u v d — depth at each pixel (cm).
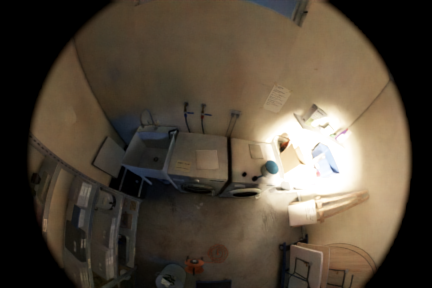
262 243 140.2
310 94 70.4
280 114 99.5
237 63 60.1
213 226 147.0
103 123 87.2
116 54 35.2
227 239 139.1
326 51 29.5
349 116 72.4
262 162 117.5
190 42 44.9
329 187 122.2
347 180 89.1
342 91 51.8
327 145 133.8
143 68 55.7
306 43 32.3
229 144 128.9
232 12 25.4
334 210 101.3
